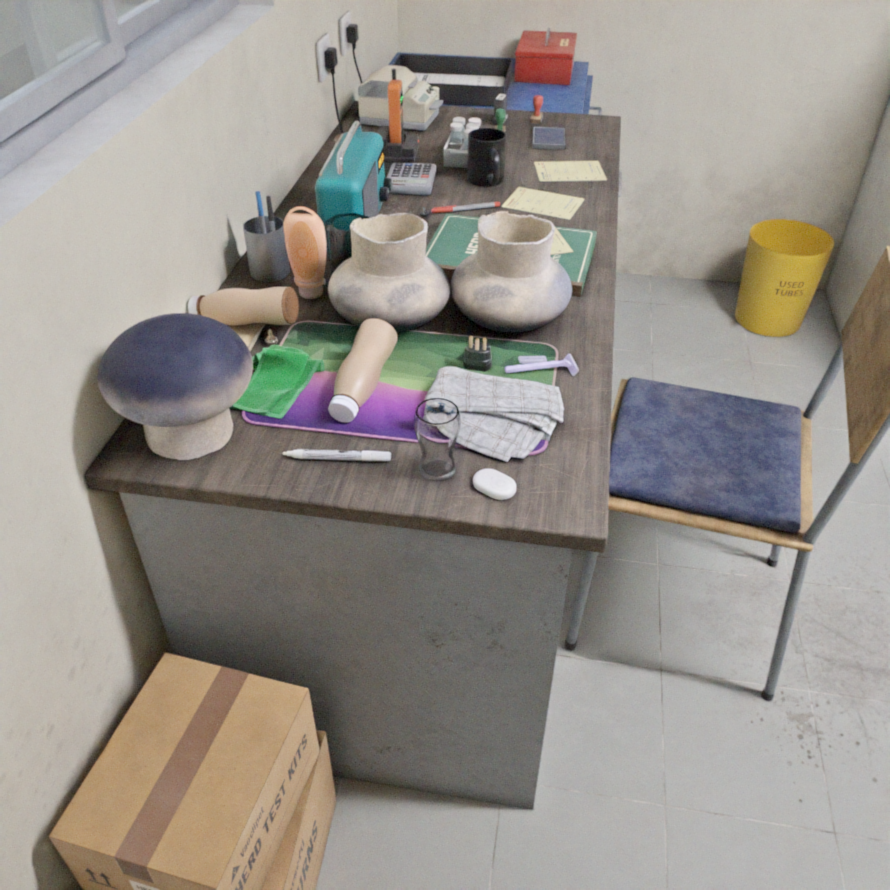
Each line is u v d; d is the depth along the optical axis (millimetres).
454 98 2313
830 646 1843
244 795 1152
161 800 1147
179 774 1175
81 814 1133
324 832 1493
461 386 1238
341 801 1581
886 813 1563
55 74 1132
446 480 1140
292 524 1172
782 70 2563
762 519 1483
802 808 1570
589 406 1262
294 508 1121
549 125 2126
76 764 1224
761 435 1649
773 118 2655
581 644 1848
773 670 1683
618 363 2648
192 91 1347
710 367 2632
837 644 1847
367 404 1261
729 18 2499
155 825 1121
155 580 1311
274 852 1261
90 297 1125
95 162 1102
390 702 1418
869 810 1567
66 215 1052
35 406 1033
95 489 1192
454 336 1398
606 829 1541
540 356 1343
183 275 1388
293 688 1279
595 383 1305
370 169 1579
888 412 1257
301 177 1888
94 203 1110
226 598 1309
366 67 2358
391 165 1908
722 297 2948
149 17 1405
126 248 1202
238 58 1507
